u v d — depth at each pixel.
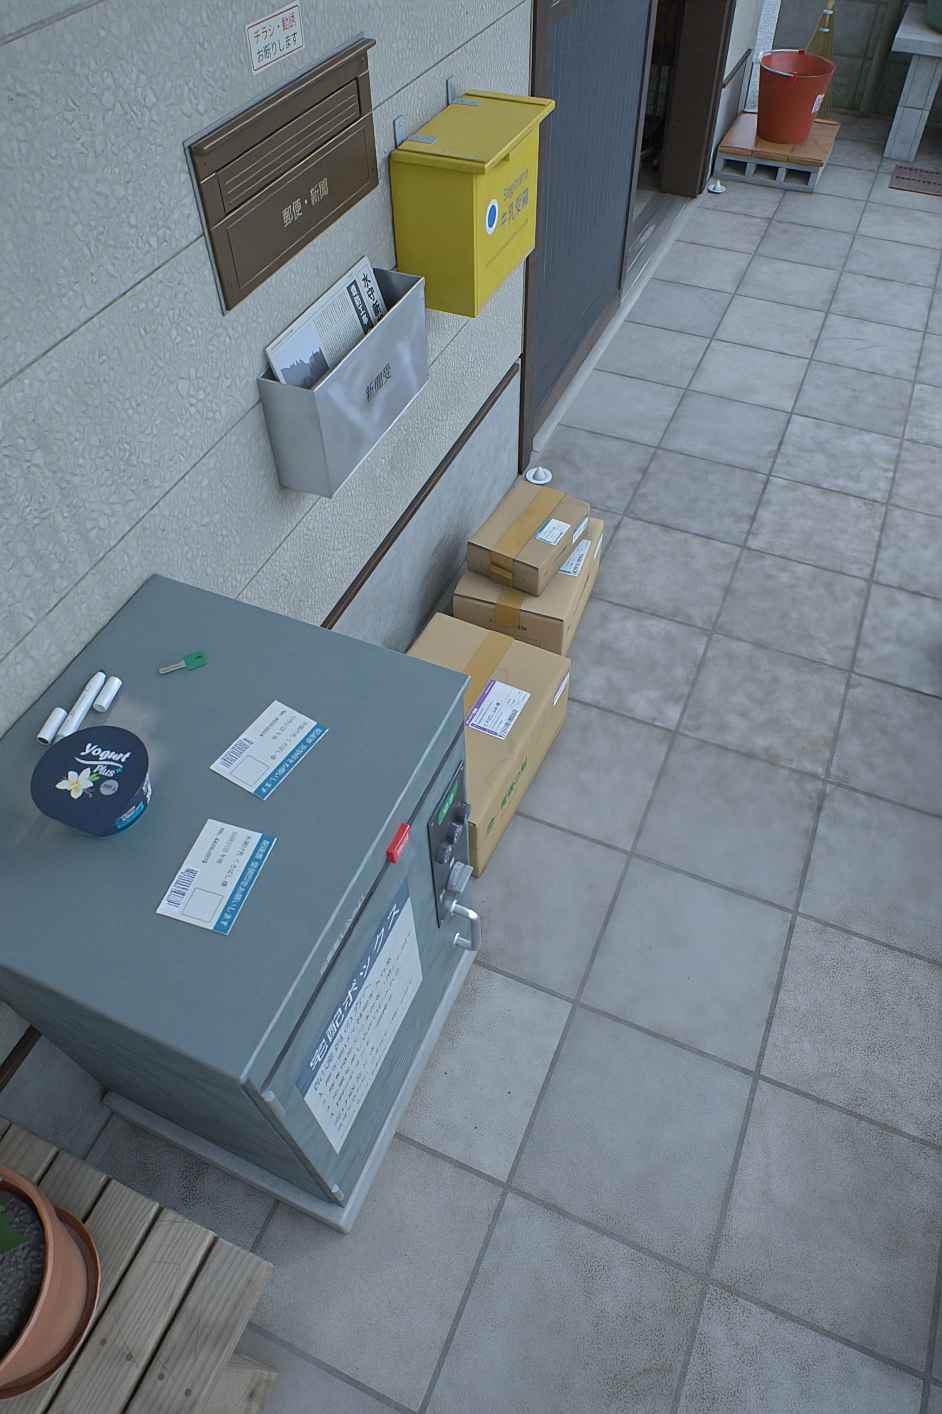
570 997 1.483
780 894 1.592
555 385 2.456
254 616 1.017
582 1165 1.325
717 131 3.359
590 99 2.025
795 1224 1.271
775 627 1.990
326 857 0.826
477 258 1.334
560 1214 1.286
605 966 1.516
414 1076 1.354
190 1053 0.717
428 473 1.772
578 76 1.912
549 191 2.072
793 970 1.505
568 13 1.738
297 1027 0.804
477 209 1.280
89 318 0.865
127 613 1.023
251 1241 1.269
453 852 1.146
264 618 1.015
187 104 0.888
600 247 2.466
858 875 1.612
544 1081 1.401
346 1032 0.956
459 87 1.396
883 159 3.583
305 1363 1.178
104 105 0.796
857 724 1.820
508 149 1.261
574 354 2.545
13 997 0.967
